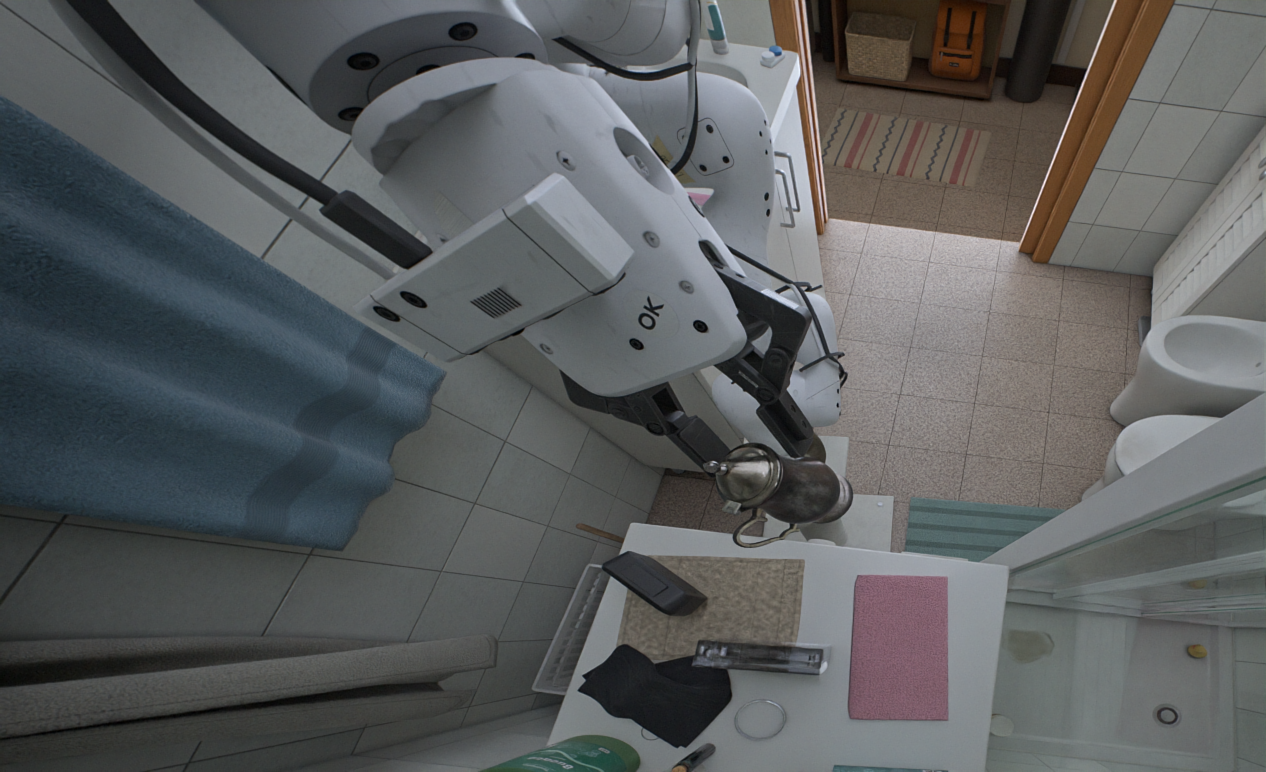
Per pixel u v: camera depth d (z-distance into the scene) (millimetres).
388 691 661
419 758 763
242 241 520
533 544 1038
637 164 143
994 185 1989
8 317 360
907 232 1891
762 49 920
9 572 422
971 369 1719
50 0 100
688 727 552
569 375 196
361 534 696
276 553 604
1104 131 1378
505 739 904
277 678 511
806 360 527
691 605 553
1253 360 1375
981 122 2095
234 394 491
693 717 554
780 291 470
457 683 915
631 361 186
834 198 1923
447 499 819
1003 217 1940
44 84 393
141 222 406
